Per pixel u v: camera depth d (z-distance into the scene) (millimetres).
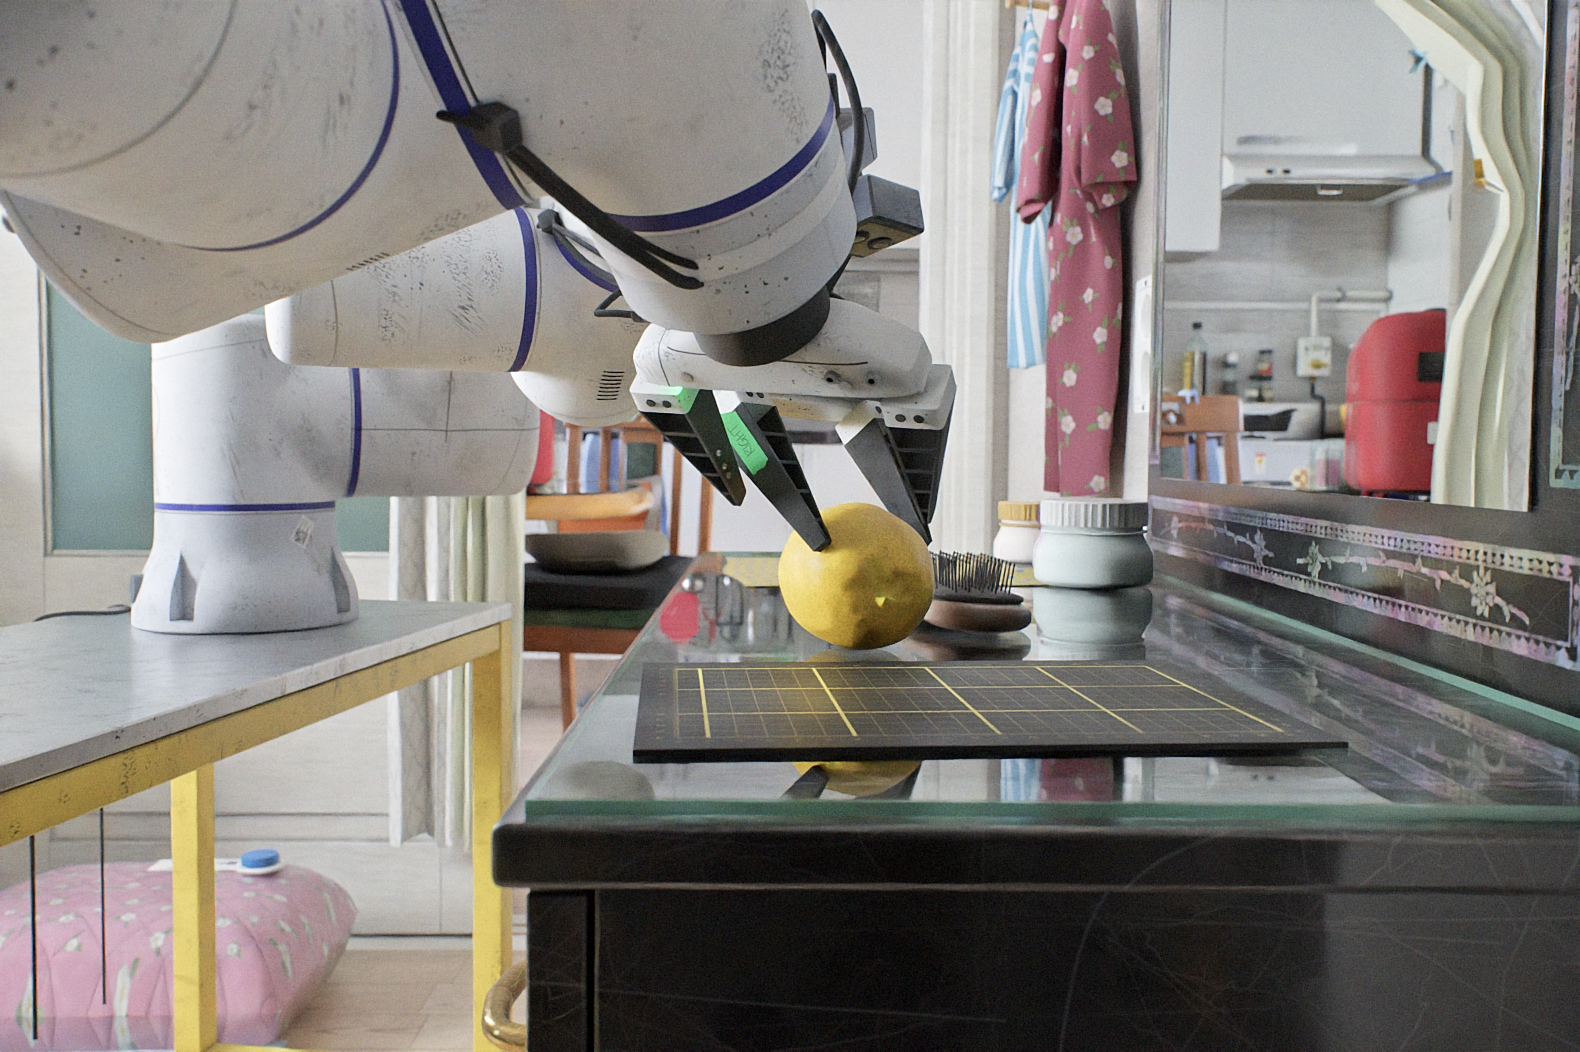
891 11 4357
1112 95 1395
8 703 905
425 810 2182
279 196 356
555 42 406
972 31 2148
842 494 4115
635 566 3213
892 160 4381
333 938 2015
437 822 2173
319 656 1106
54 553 2230
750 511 4116
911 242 4395
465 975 2109
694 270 477
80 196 306
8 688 958
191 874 1520
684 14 407
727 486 648
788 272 488
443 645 1308
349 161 373
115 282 419
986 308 2168
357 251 438
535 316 808
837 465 4110
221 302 440
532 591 3029
